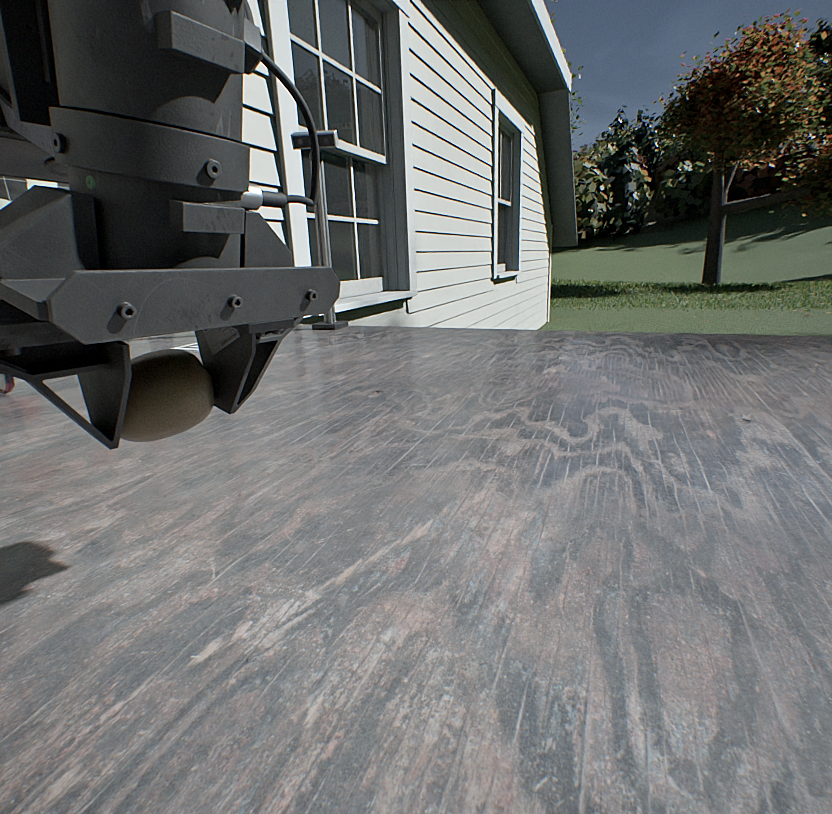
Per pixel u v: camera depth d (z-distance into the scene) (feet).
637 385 1.744
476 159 10.773
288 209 5.055
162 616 0.676
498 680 0.555
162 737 0.502
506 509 0.930
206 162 0.524
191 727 0.511
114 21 0.454
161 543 0.855
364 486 1.046
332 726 0.507
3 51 0.536
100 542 0.865
